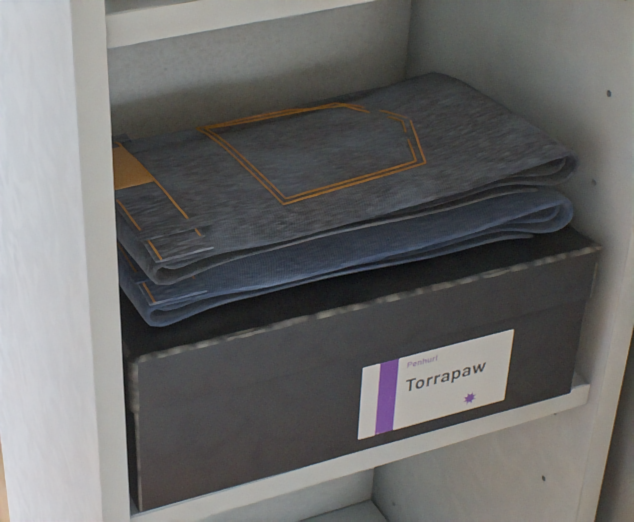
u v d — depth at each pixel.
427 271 0.803
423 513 1.174
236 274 0.769
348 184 0.787
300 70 1.002
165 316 0.758
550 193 0.816
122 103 0.960
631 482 0.933
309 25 0.985
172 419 0.769
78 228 0.678
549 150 0.800
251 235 0.749
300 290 0.791
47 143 0.704
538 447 0.970
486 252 0.820
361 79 1.027
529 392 0.866
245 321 0.764
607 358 0.868
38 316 0.825
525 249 0.821
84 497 0.808
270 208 0.768
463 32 0.948
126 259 0.774
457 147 0.819
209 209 0.764
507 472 1.020
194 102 0.982
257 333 0.755
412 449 0.857
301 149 0.832
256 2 0.652
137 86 0.957
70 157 0.663
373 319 0.781
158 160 0.816
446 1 0.961
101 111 0.638
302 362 0.778
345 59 1.012
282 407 0.795
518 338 0.837
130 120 0.969
